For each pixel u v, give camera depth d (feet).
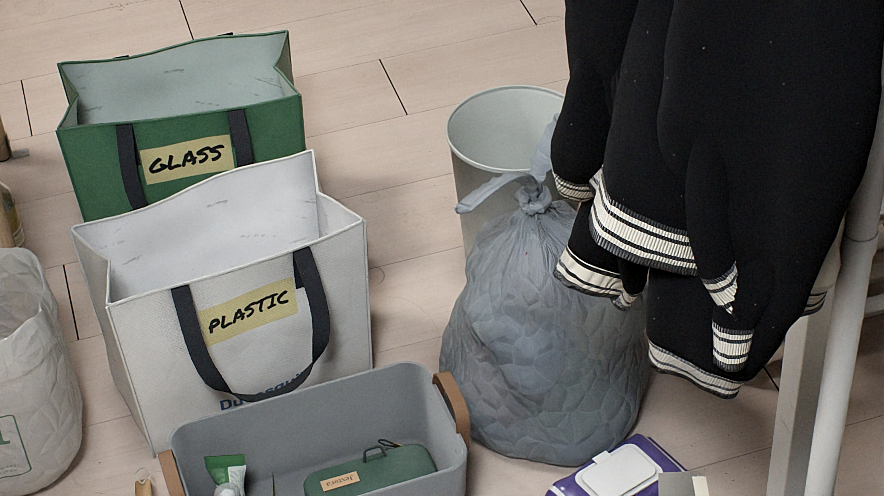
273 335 7.278
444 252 8.482
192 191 7.499
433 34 10.015
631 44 4.599
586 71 4.785
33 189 9.061
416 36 10.008
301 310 7.276
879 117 4.791
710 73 4.335
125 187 7.884
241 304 7.119
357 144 9.216
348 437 7.351
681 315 4.973
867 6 4.050
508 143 8.331
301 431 7.233
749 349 4.935
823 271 4.956
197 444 7.073
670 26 4.343
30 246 8.691
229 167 8.069
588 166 5.024
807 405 6.443
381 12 10.231
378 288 8.299
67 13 10.419
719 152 4.499
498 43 9.905
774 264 4.680
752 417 7.503
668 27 4.469
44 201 8.975
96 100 8.458
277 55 8.487
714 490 7.189
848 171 4.354
